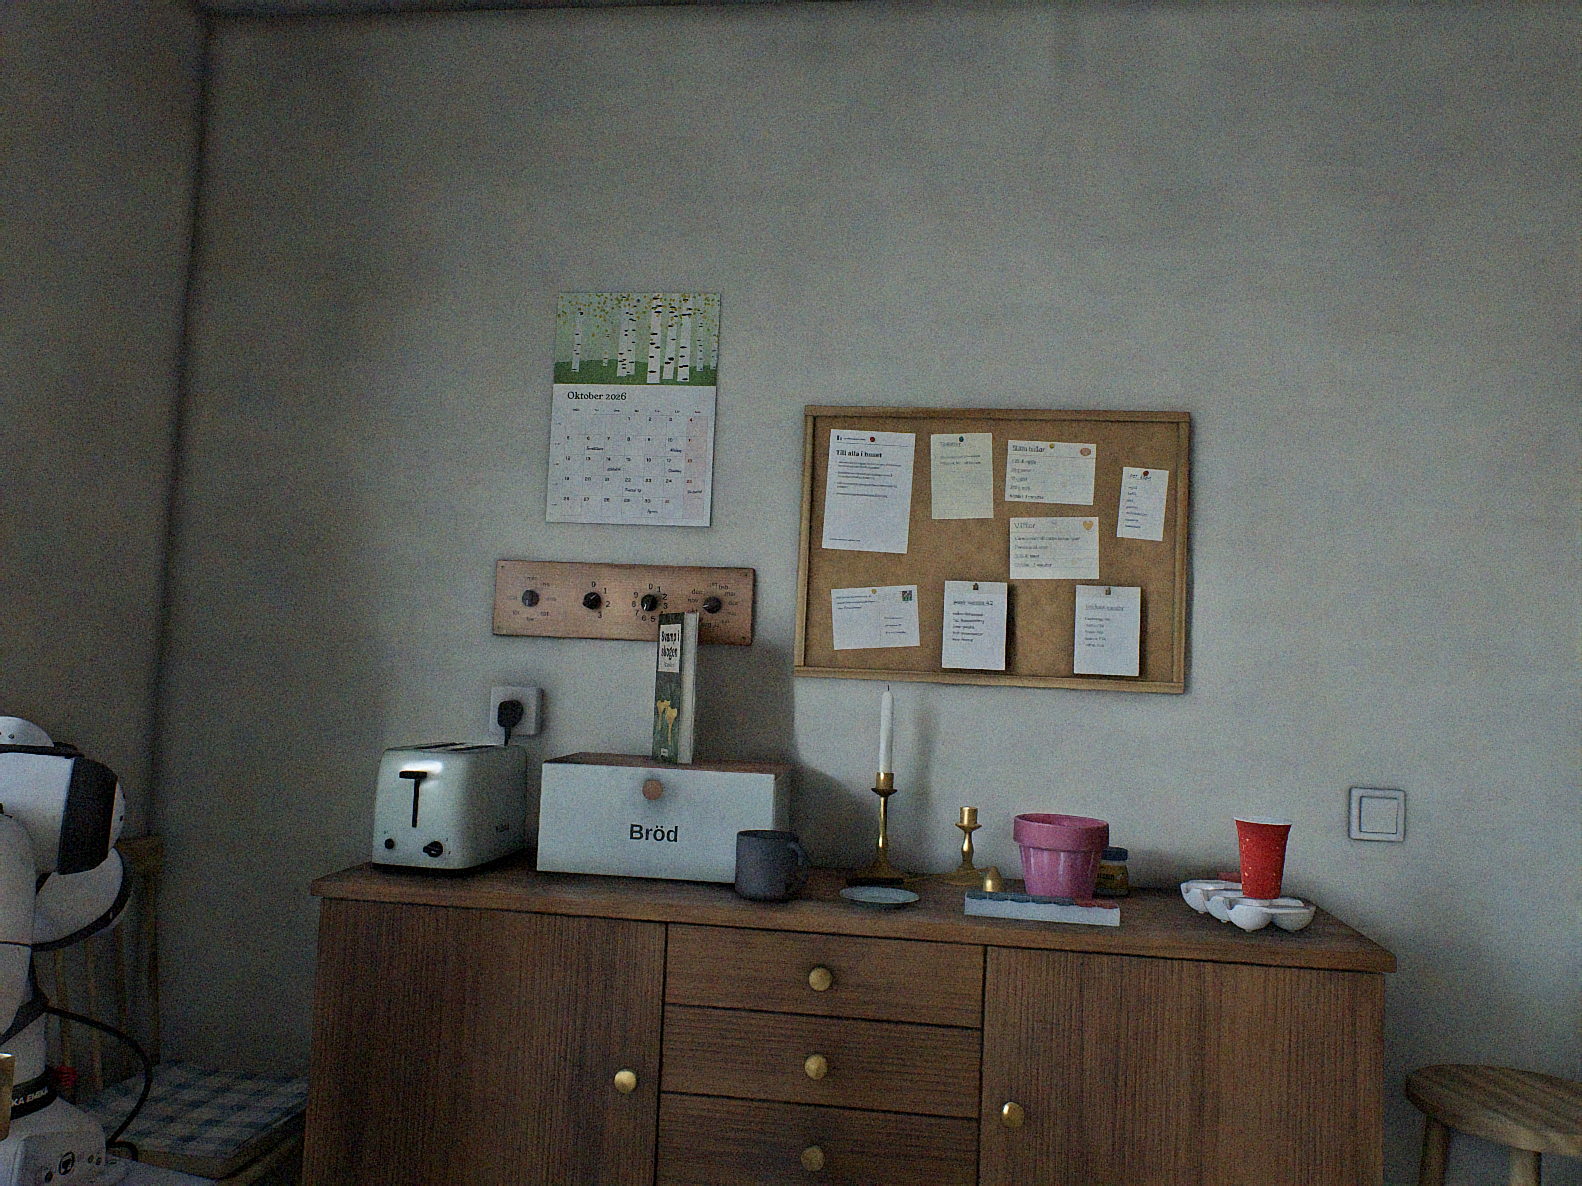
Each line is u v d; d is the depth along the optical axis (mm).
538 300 2331
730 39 2319
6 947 1003
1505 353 2108
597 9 2356
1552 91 2127
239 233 2418
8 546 1983
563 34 2362
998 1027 1720
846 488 2223
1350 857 2083
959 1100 1720
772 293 2275
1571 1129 1696
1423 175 2145
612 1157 1774
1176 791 2126
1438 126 2147
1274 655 2121
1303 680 2112
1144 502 2155
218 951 2322
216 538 2380
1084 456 2174
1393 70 2163
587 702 2266
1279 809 2103
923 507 2204
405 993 1829
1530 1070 2026
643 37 2341
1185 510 2140
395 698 2313
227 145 2434
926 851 2172
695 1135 1762
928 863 2170
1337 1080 1660
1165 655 2134
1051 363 2203
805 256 2272
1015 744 2165
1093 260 2206
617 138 2334
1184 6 2217
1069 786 2149
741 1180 1749
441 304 2355
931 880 2082
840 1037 1746
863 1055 1740
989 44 2256
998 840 2158
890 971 1743
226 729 2351
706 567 2240
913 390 2230
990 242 2231
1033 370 2206
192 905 2335
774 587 2238
